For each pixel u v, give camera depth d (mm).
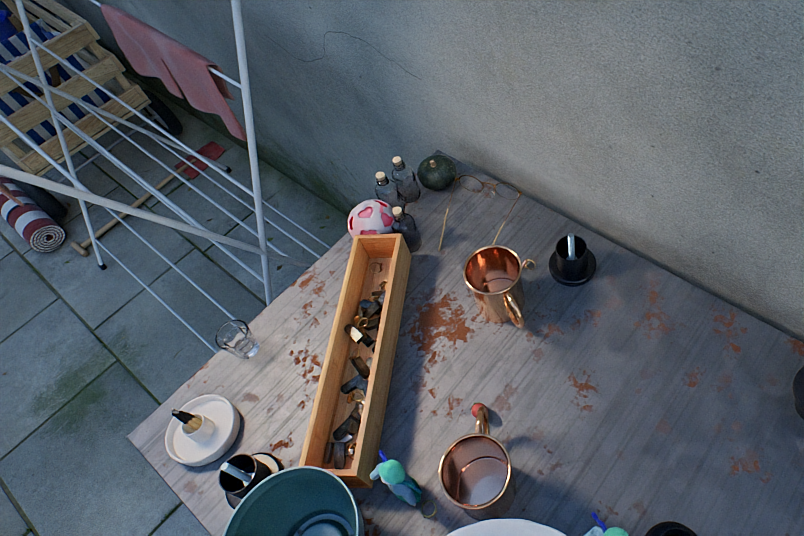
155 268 2062
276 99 1714
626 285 957
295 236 2087
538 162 1060
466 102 1071
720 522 742
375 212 995
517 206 1076
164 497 1591
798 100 640
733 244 880
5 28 2342
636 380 862
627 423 826
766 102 668
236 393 910
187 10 1658
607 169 945
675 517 750
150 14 1903
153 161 2392
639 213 975
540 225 1046
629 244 1062
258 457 835
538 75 888
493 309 901
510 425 840
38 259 2139
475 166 1225
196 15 1640
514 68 913
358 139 1531
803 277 834
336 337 879
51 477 1654
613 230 1063
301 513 776
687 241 946
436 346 925
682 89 732
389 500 796
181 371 1813
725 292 979
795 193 735
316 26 1232
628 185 940
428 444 835
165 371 1818
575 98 872
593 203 1041
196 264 2055
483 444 763
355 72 1268
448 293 980
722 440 800
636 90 782
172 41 1137
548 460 807
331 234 2077
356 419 834
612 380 865
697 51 678
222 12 1504
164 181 2279
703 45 667
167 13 1788
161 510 1572
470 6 875
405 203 1106
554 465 802
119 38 1283
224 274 2018
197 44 1816
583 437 820
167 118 2329
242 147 2385
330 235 2075
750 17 608
